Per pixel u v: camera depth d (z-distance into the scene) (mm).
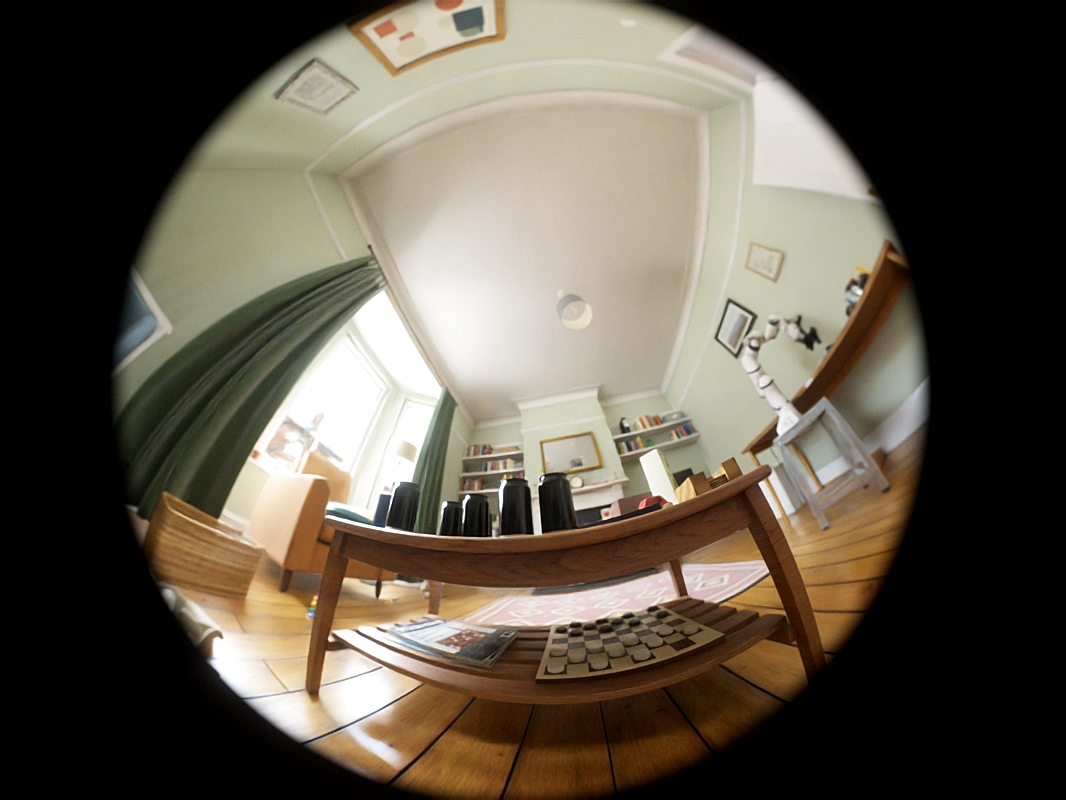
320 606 174
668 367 3173
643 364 3171
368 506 1752
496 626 397
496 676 162
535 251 1951
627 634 234
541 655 225
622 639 219
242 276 442
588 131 977
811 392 577
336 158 693
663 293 2250
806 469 717
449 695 162
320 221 920
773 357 1117
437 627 320
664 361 3127
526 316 2540
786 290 793
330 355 1767
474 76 406
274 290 623
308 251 886
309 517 593
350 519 886
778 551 115
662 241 1752
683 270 1976
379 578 840
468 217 1637
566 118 895
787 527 551
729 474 249
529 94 674
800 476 423
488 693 115
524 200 1544
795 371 884
